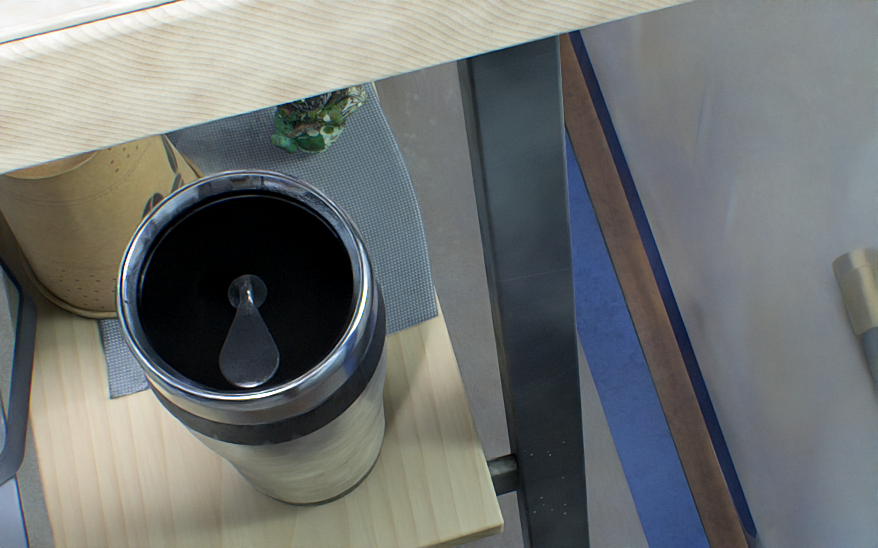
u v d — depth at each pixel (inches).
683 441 36.15
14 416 24.01
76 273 24.00
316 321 18.29
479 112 18.21
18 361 24.28
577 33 38.45
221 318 18.29
